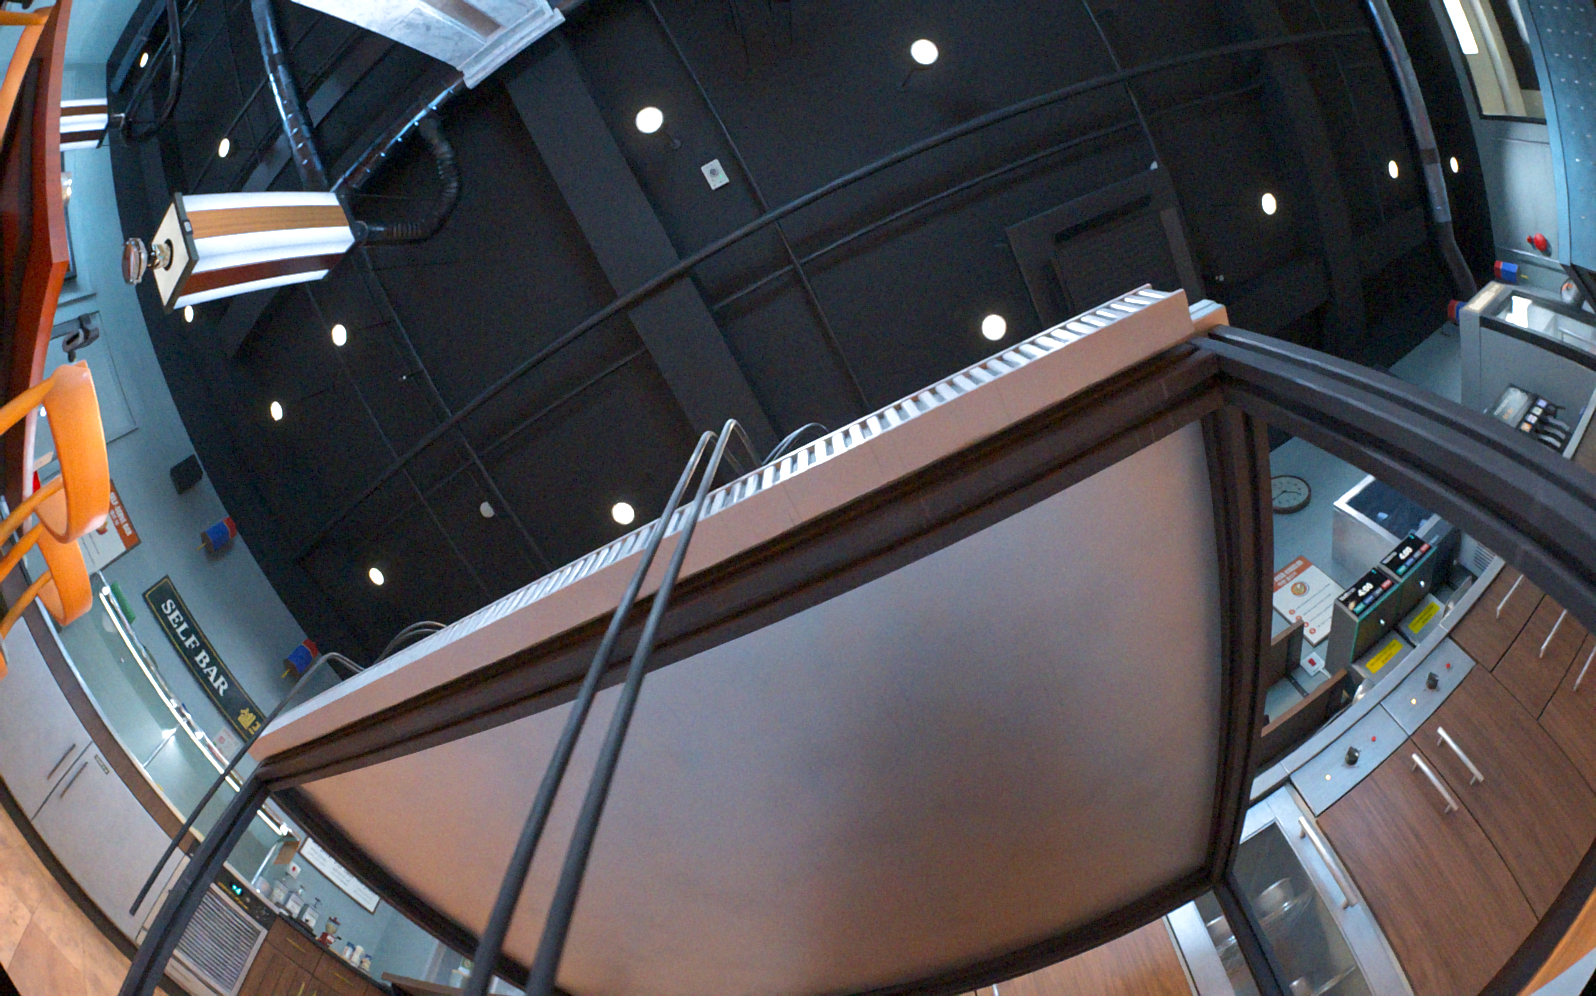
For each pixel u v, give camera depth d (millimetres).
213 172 2188
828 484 339
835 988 699
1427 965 243
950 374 2940
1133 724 458
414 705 428
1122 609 405
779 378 2947
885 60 2321
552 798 115
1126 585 396
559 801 491
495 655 391
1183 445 353
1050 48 2247
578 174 2304
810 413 3019
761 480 371
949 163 2524
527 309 2777
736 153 2380
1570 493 61
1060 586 394
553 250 2665
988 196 2584
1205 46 2126
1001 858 537
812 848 514
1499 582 629
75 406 338
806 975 670
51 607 461
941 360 2912
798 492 341
